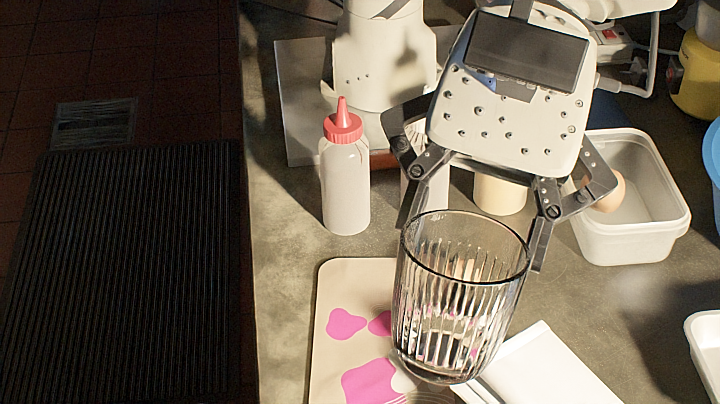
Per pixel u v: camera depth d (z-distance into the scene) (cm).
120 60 296.9
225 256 228.6
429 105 63.2
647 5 60.8
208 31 309.1
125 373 202.0
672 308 108.3
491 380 92.3
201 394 197.3
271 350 105.0
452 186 125.6
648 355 103.2
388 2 125.6
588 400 92.1
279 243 118.0
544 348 95.2
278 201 124.1
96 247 231.7
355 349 104.3
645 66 138.6
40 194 247.8
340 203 115.2
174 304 217.0
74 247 231.8
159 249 230.9
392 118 63.2
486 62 54.5
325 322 107.4
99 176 252.9
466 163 65.4
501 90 60.6
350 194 114.3
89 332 210.8
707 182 125.0
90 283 222.4
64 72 292.5
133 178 252.0
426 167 61.5
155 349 207.0
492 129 60.8
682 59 132.6
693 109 133.3
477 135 60.9
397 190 125.2
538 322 97.2
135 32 309.7
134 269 225.9
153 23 313.8
